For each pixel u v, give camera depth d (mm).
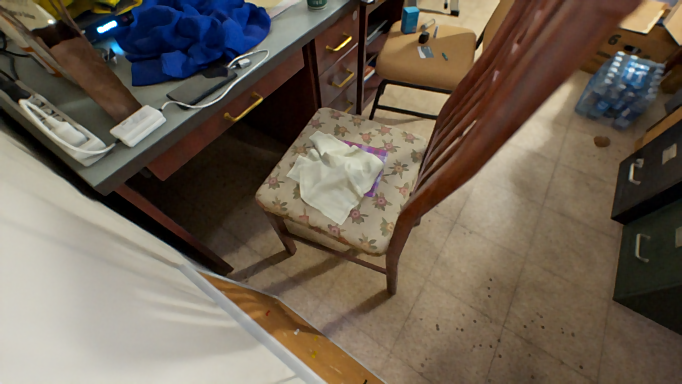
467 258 1111
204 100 604
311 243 940
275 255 1139
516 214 1213
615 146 1409
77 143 490
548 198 1253
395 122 1546
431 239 1159
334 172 730
